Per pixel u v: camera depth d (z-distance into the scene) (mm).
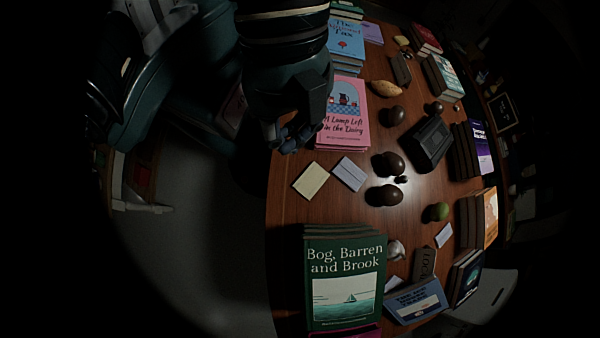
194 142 886
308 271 162
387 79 575
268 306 427
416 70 666
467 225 317
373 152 417
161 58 69
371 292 152
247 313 308
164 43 66
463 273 200
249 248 673
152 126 556
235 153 527
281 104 91
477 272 191
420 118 523
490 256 732
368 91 519
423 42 688
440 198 390
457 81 593
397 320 138
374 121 467
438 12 2534
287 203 306
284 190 319
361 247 200
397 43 742
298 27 62
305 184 329
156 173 494
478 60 1432
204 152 885
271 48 65
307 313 109
